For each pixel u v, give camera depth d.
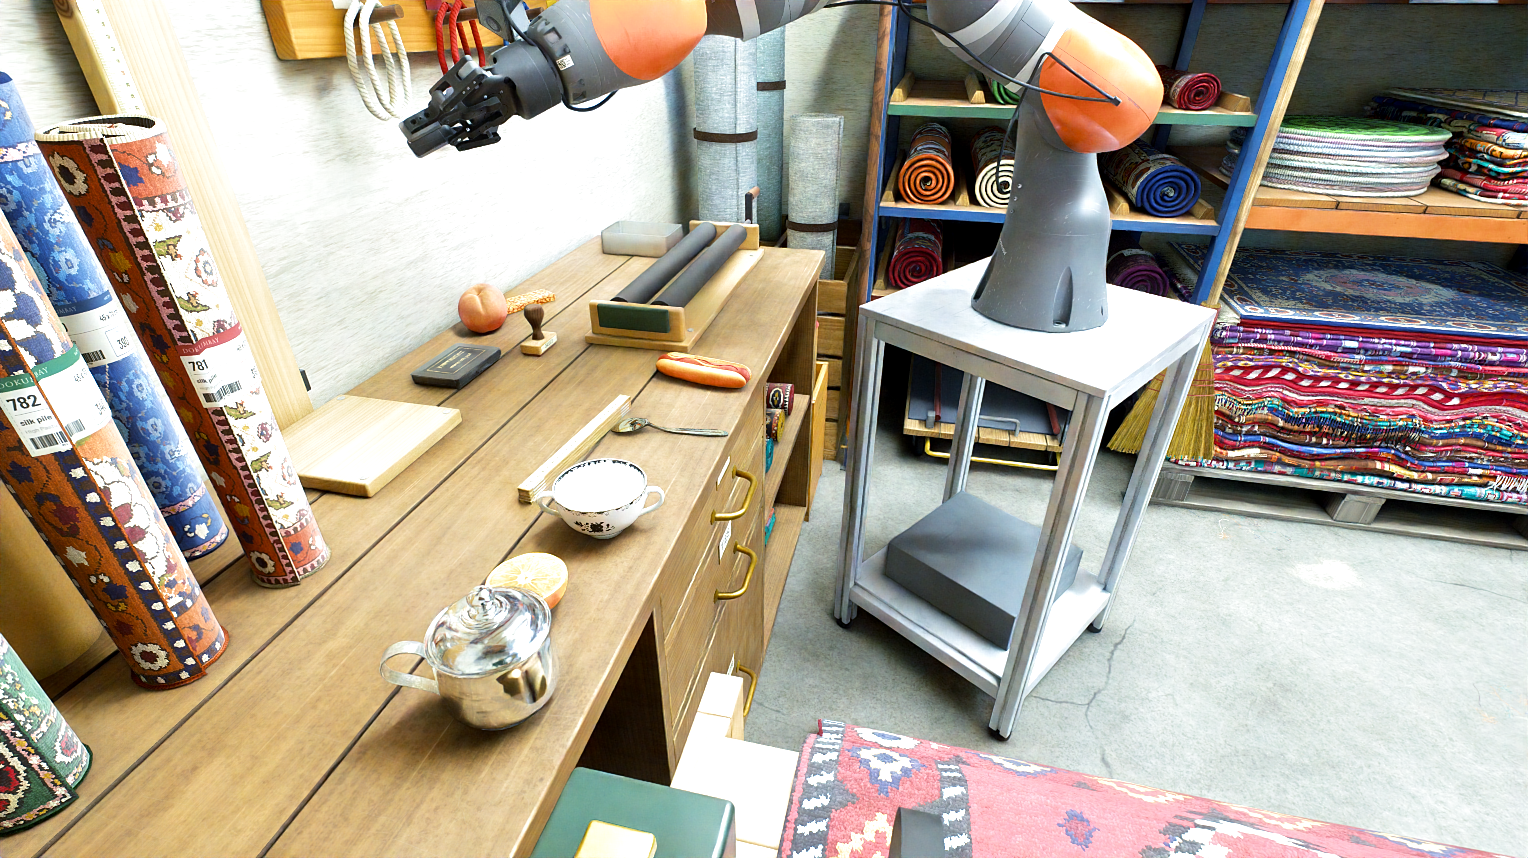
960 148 2.521
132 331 0.737
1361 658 1.648
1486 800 1.350
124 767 0.509
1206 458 1.975
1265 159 1.594
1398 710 1.525
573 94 0.814
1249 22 2.165
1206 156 2.173
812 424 1.908
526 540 0.730
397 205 1.086
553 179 1.530
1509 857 0.556
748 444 1.097
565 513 0.691
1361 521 2.046
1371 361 1.838
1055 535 1.175
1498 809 1.335
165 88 0.702
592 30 0.779
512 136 1.362
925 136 2.183
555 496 0.713
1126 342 1.172
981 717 1.504
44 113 0.642
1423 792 1.363
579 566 0.696
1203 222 1.754
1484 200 1.650
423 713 0.549
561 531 0.743
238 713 0.549
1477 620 1.754
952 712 1.514
